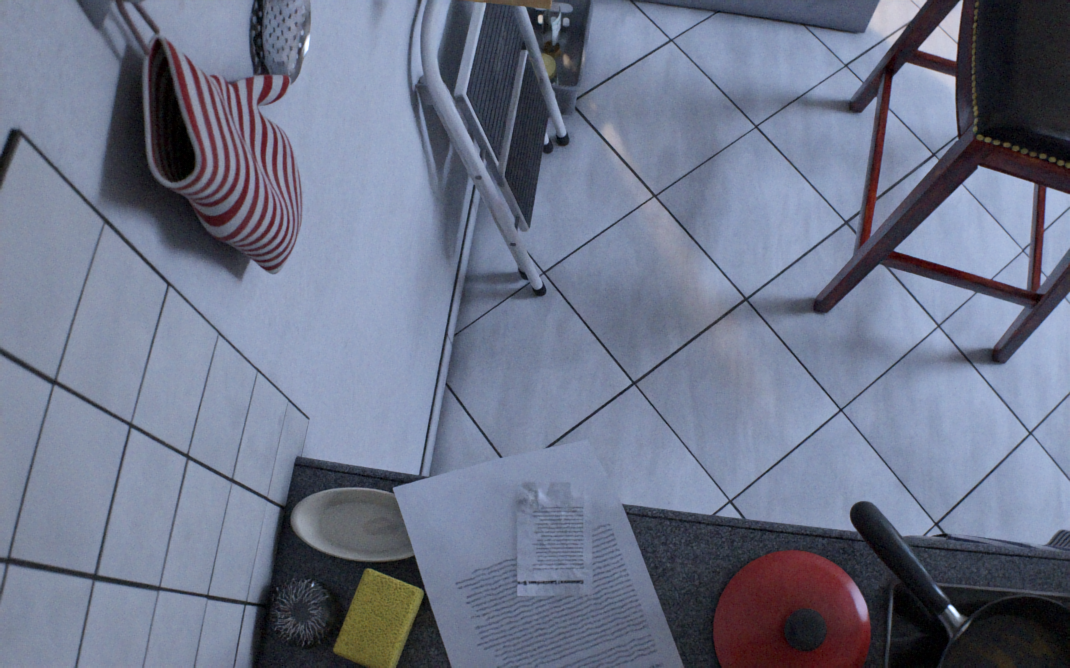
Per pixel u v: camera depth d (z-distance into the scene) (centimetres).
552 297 191.7
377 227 117.4
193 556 69.0
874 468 179.3
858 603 86.8
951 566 89.4
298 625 84.7
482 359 187.1
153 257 58.2
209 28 60.9
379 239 119.3
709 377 185.9
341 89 93.7
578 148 203.7
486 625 87.7
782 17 214.2
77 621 51.4
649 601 88.5
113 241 51.8
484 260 194.5
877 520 83.3
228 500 75.7
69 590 50.3
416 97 128.6
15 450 43.8
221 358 70.8
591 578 89.2
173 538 64.9
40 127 43.2
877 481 178.4
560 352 187.6
